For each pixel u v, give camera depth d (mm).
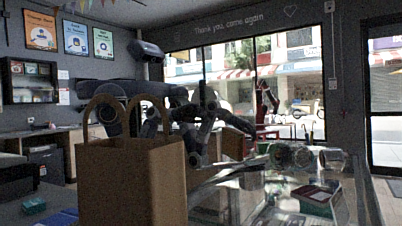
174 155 419
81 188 457
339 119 3596
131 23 5072
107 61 4805
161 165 389
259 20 4163
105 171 416
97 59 4613
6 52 3402
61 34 4047
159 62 1163
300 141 3941
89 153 438
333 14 3573
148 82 1105
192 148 1217
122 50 5136
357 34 3429
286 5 3917
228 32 4479
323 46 3663
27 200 745
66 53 4095
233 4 4337
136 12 4479
